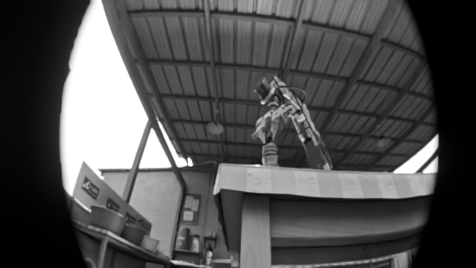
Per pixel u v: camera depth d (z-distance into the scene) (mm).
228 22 2178
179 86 3016
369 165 4952
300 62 2586
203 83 2956
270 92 691
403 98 2975
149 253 1840
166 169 5001
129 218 2199
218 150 4789
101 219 1265
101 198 1669
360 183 415
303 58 2532
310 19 2130
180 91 3107
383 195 398
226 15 2057
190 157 5060
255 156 4926
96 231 1175
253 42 2400
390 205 466
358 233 425
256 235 389
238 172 407
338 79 2716
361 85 2840
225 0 1973
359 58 2492
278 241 864
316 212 446
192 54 2534
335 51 2411
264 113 3499
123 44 1955
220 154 4890
